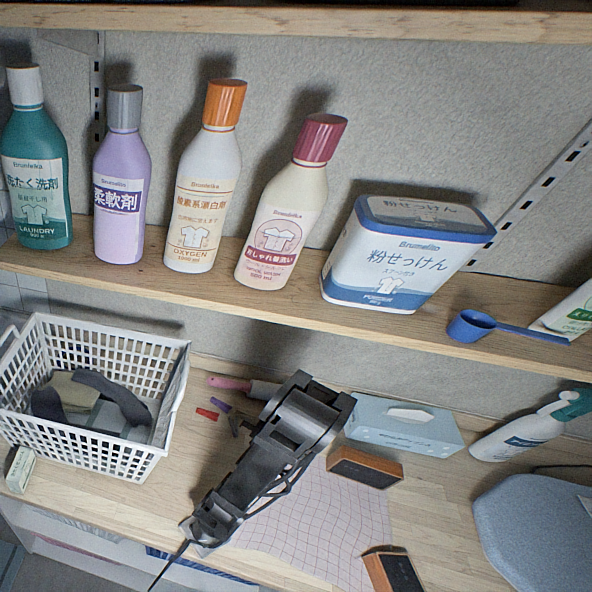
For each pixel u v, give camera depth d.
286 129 0.564
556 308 0.491
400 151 0.540
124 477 0.788
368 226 0.472
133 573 1.421
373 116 0.521
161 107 0.594
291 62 0.506
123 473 0.811
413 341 0.518
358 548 0.707
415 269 0.493
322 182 0.465
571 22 0.277
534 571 0.601
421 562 0.690
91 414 0.807
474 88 0.470
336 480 0.798
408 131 0.521
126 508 0.763
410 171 0.554
